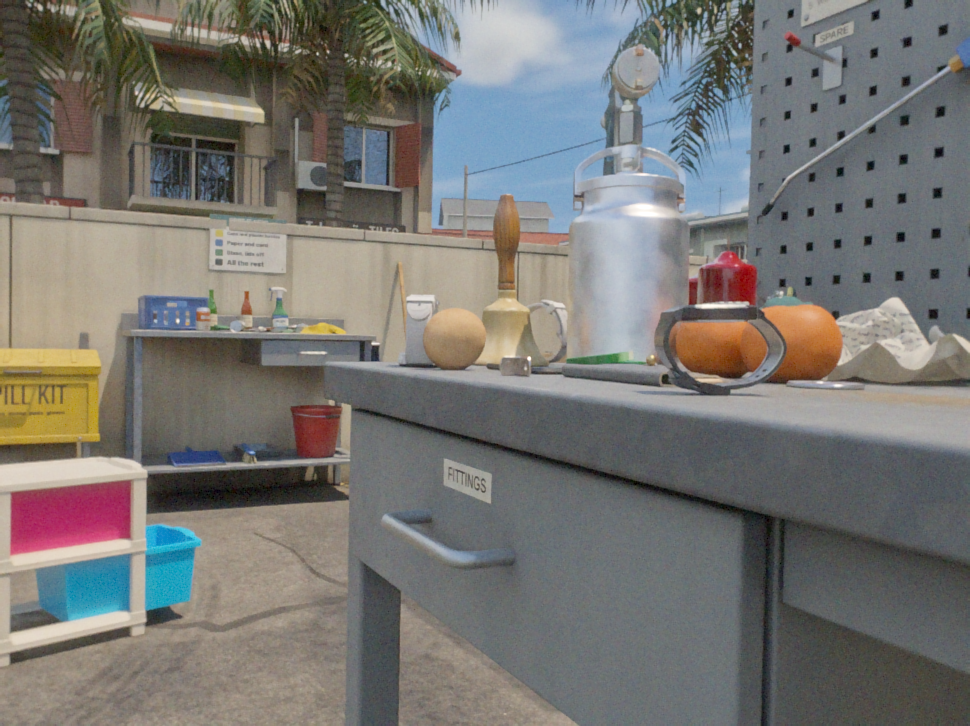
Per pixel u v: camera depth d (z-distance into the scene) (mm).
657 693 376
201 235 4685
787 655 343
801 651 347
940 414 339
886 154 861
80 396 3989
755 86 1022
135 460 4040
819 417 313
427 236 5279
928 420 310
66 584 2375
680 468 345
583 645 429
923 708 382
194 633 2515
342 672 2250
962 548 238
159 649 2383
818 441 283
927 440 250
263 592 2924
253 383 4838
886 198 861
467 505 549
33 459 4354
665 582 372
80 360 4087
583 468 443
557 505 452
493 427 491
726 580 338
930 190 817
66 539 2375
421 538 520
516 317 787
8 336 4288
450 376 564
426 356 698
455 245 5366
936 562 276
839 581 310
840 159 911
